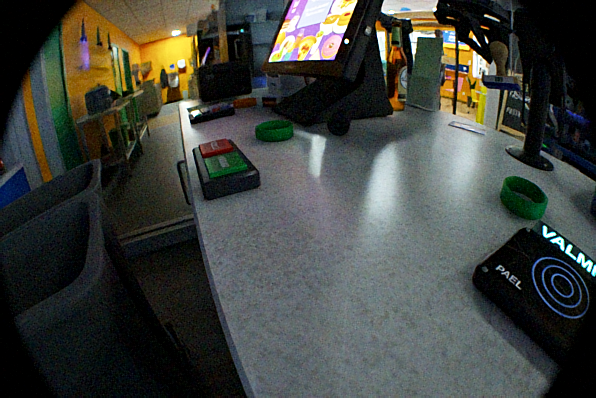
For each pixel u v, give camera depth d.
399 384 0.106
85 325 0.217
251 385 0.112
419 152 0.357
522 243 0.161
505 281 0.134
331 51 0.379
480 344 0.114
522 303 0.116
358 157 0.344
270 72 0.606
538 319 0.103
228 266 0.186
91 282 0.202
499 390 0.086
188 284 1.381
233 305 0.156
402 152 0.357
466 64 5.792
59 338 0.192
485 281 0.140
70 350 0.205
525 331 0.109
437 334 0.126
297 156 0.356
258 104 0.739
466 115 4.934
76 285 0.195
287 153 0.368
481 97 3.790
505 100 2.230
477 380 0.096
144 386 0.304
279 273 0.179
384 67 4.000
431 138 0.415
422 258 0.180
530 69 0.289
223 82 0.910
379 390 0.105
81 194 0.379
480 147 0.384
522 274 0.135
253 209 0.249
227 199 0.268
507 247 0.160
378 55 0.460
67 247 0.361
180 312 1.214
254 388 0.110
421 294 0.153
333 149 0.373
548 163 0.319
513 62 2.205
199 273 1.455
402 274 0.169
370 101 0.504
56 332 0.188
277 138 0.411
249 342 0.134
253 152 0.381
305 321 0.145
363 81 0.477
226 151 0.330
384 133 0.436
